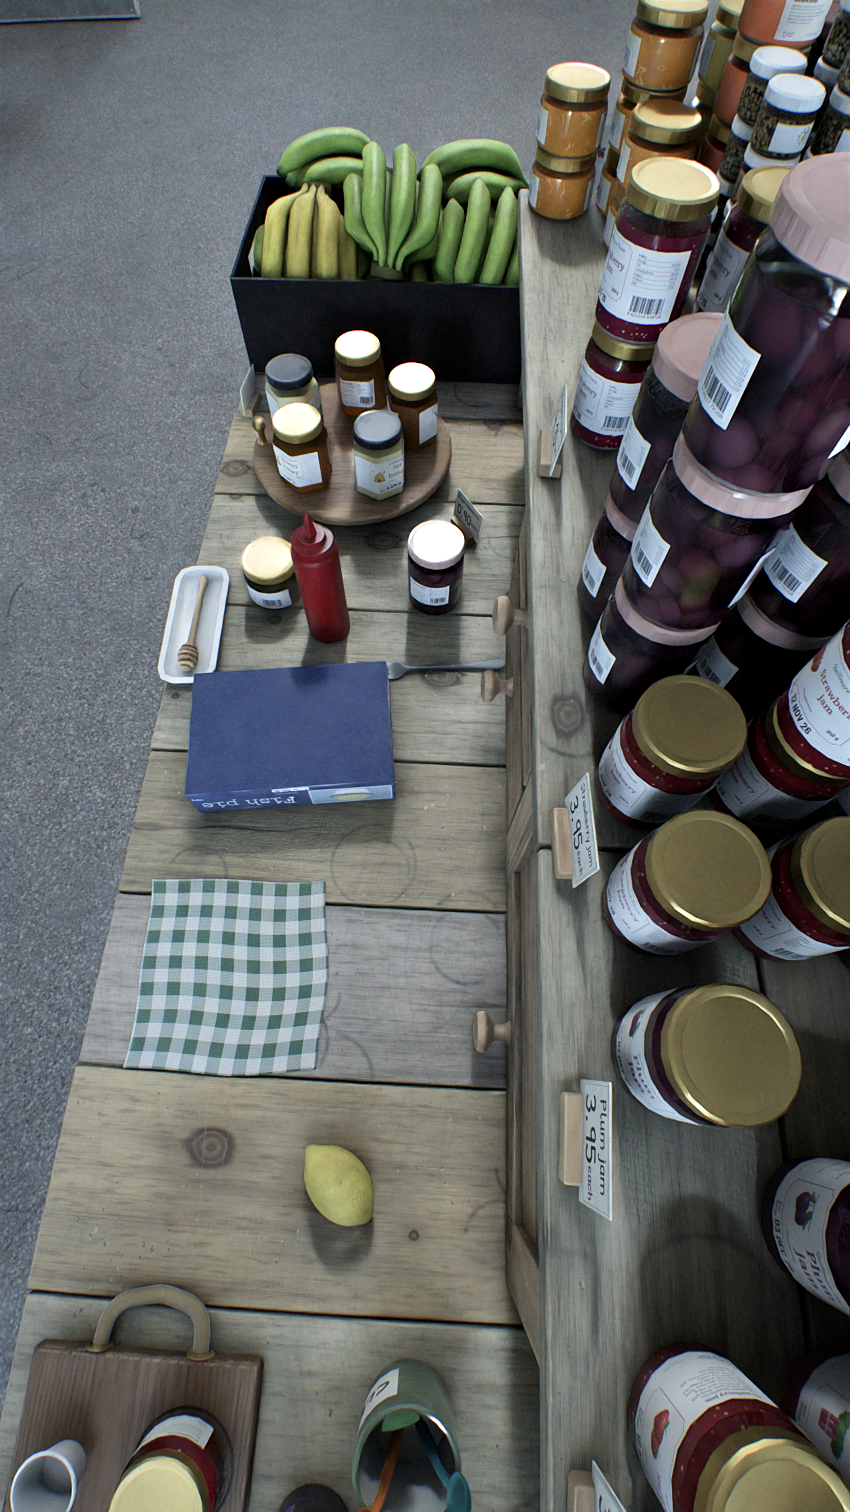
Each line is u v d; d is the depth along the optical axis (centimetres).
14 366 208.0
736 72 61.3
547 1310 35.4
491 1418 55.0
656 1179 38.0
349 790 75.6
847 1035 41.3
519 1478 53.3
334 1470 53.4
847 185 22.8
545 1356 34.7
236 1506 50.5
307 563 74.5
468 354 106.3
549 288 74.3
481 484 101.0
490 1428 54.7
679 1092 31.1
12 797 145.6
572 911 44.6
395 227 91.5
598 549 48.9
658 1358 33.4
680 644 41.8
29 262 233.1
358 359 92.1
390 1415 46.1
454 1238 60.7
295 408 87.6
